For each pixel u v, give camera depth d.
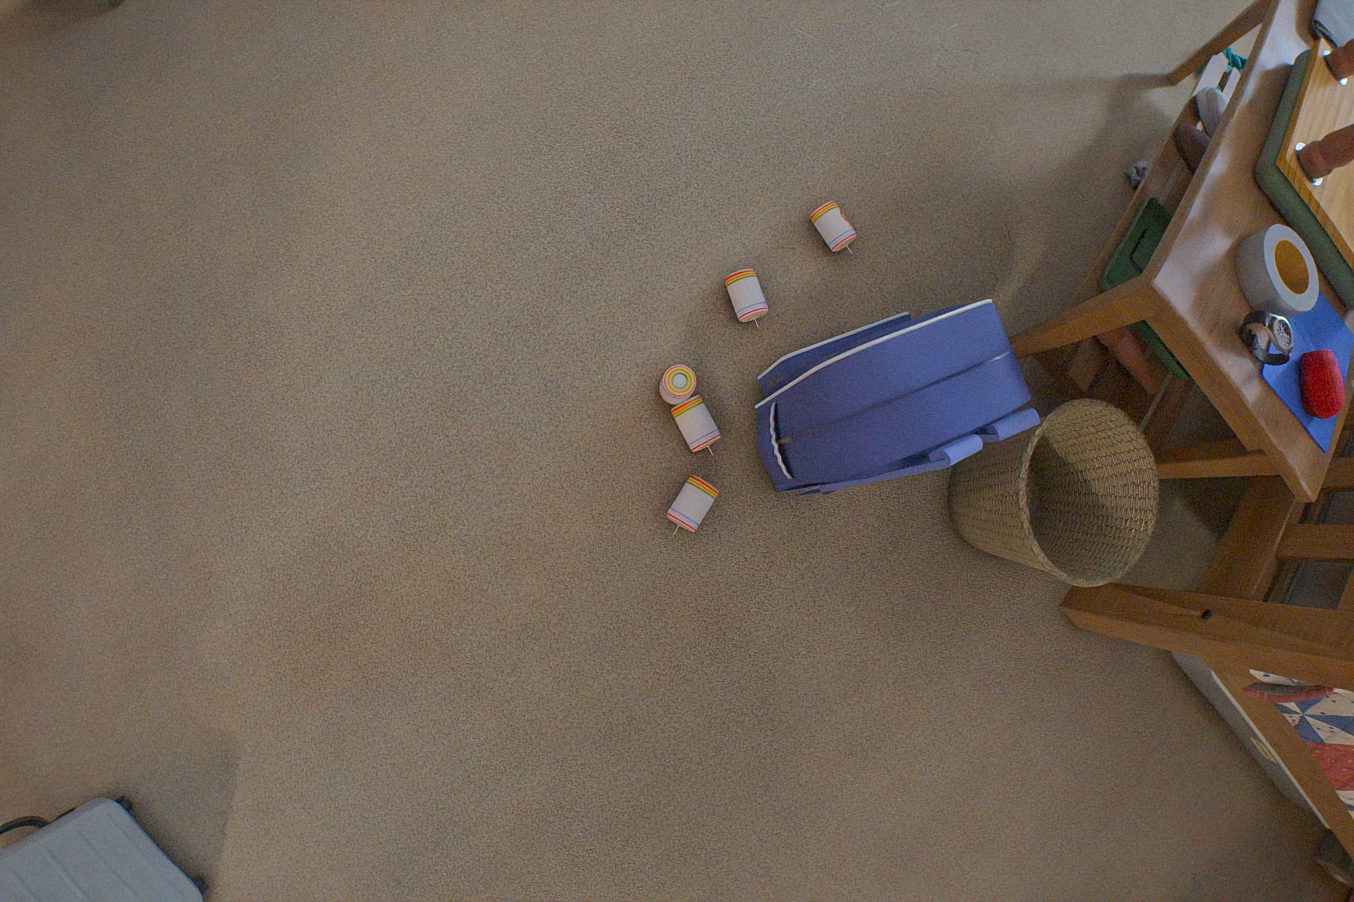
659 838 0.937
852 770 0.973
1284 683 0.610
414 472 0.986
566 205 1.061
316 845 0.888
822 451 0.740
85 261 0.982
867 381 0.667
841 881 0.945
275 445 0.973
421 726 0.934
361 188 1.040
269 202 1.024
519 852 0.917
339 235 1.026
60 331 0.961
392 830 0.904
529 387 1.017
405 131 1.059
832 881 0.944
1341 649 0.487
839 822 0.960
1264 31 0.730
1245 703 0.751
